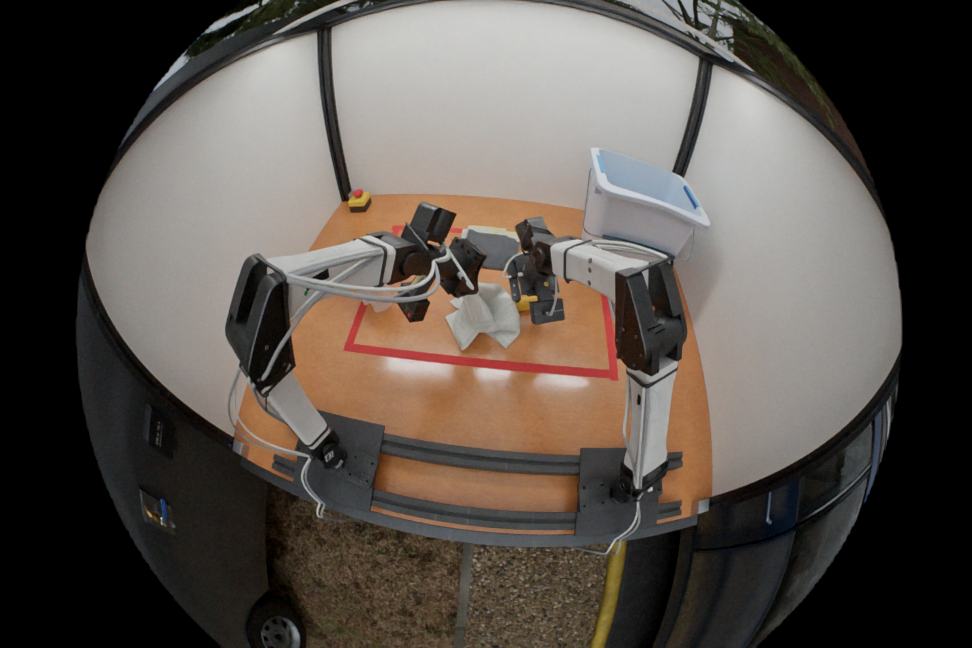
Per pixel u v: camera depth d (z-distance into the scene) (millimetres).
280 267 278
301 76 526
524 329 819
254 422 627
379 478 599
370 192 1138
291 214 809
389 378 731
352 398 696
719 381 668
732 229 612
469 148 961
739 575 392
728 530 617
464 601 997
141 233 183
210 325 512
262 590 538
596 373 757
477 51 626
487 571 1107
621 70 600
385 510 560
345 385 713
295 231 858
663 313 372
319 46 485
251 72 292
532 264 591
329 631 716
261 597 488
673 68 510
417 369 747
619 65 584
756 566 333
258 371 263
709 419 681
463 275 548
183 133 188
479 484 608
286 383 335
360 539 1141
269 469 566
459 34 564
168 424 357
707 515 799
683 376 755
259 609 418
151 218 206
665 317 366
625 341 380
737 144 479
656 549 1106
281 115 551
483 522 528
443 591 1027
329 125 821
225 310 572
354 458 567
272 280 249
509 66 671
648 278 386
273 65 360
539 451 651
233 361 619
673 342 362
